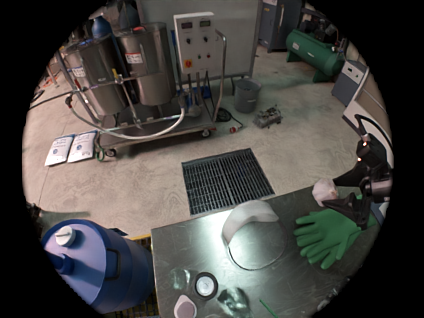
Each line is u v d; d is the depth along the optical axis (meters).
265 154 1.753
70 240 0.519
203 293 0.336
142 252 0.836
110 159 1.775
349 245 0.401
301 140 1.864
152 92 1.520
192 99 1.659
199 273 0.358
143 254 0.830
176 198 1.478
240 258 0.410
